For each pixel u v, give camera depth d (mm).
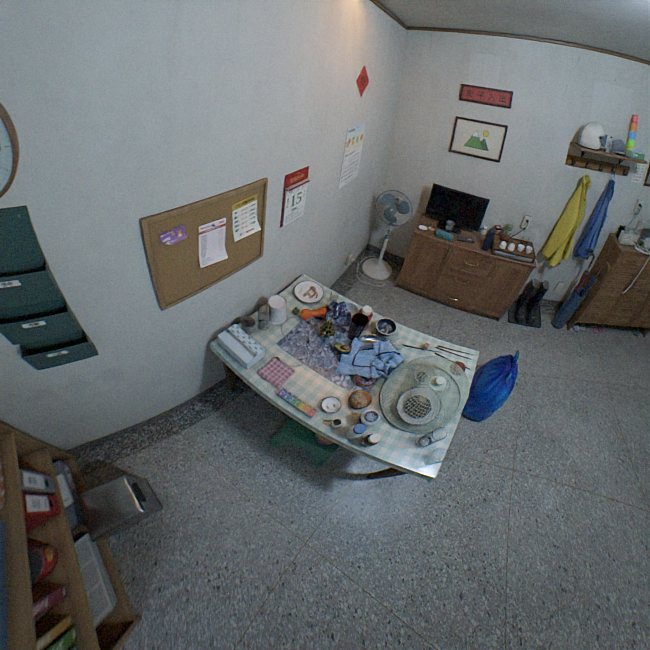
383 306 1787
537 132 1565
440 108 2151
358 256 2435
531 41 1574
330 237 1690
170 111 662
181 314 738
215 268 848
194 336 792
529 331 1023
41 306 327
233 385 908
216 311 888
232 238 904
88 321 442
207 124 768
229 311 955
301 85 1120
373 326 998
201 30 699
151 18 575
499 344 1045
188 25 663
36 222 374
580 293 881
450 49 2065
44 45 381
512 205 1678
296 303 1168
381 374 692
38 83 381
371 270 2244
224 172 849
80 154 474
